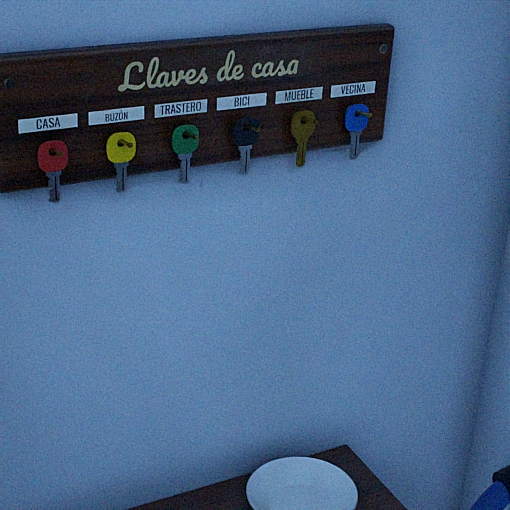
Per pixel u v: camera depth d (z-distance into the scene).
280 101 0.903
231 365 1.012
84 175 0.837
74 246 0.874
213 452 1.046
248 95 0.885
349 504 1.017
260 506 1.008
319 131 0.938
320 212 0.993
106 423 0.964
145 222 0.900
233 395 1.029
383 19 0.942
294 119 0.905
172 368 0.977
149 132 0.851
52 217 0.853
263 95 0.892
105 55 0.806
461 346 1.172
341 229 1.015
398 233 1.055
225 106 0.878
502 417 1.192
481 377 1.212
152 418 0.989
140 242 0.905
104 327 0.921
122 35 0.821
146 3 0.821
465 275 1.129
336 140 0.951
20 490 0.944
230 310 0.985
